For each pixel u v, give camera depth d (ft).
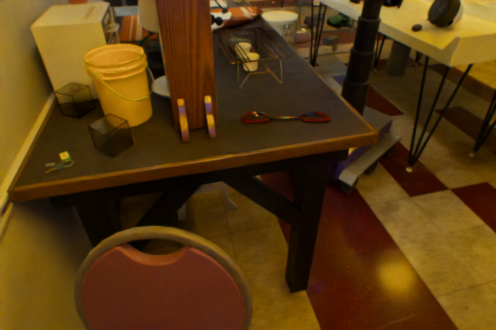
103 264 2.232
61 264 3.547
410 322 4.731
